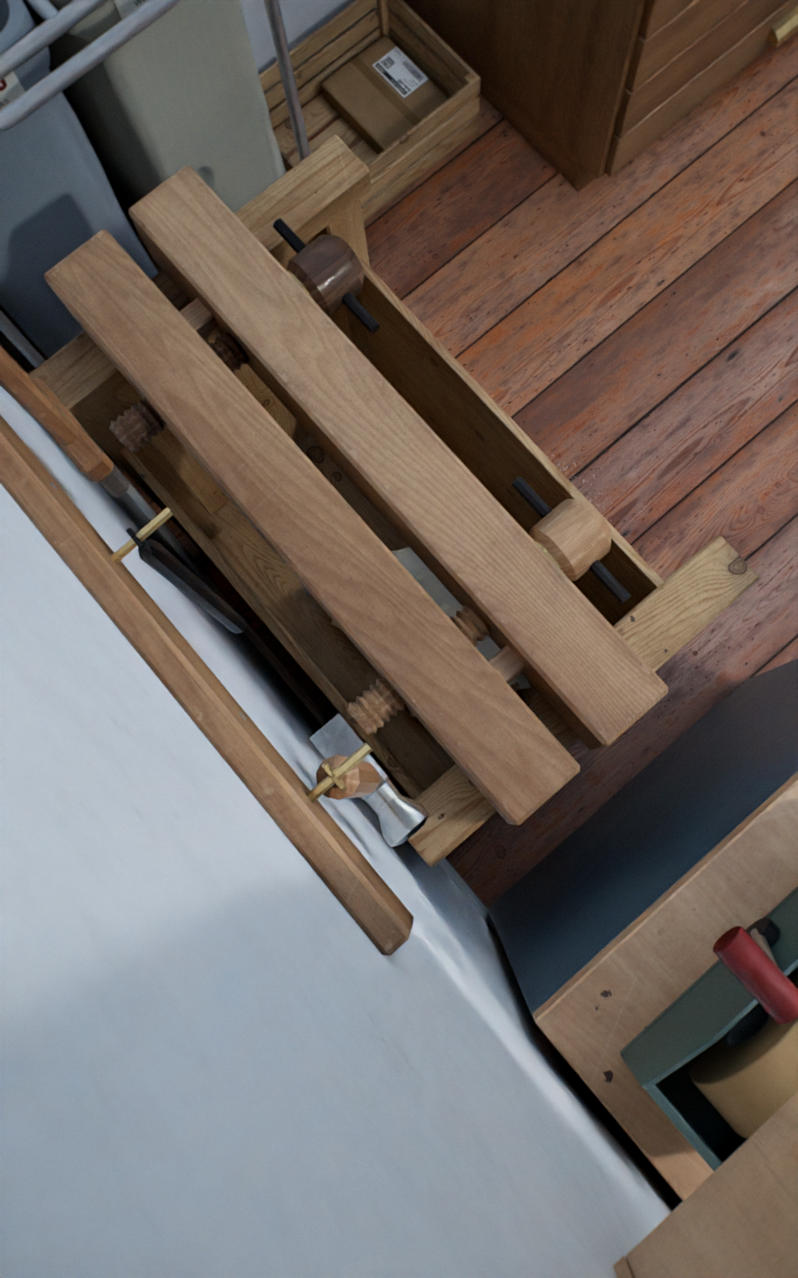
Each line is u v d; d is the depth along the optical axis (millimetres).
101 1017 171
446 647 918
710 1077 663
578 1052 764
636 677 907
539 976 894
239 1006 238
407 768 1583
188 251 1001
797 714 1042
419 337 1259
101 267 1001
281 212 1106
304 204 1107
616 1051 763
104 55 989
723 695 1707
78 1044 157
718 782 1049
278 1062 233
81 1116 142
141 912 227
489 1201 307
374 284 1261
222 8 1150
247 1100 200
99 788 271
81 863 217
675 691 1711
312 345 978
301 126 1372
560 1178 446
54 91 982
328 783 517
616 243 1871
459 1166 307
